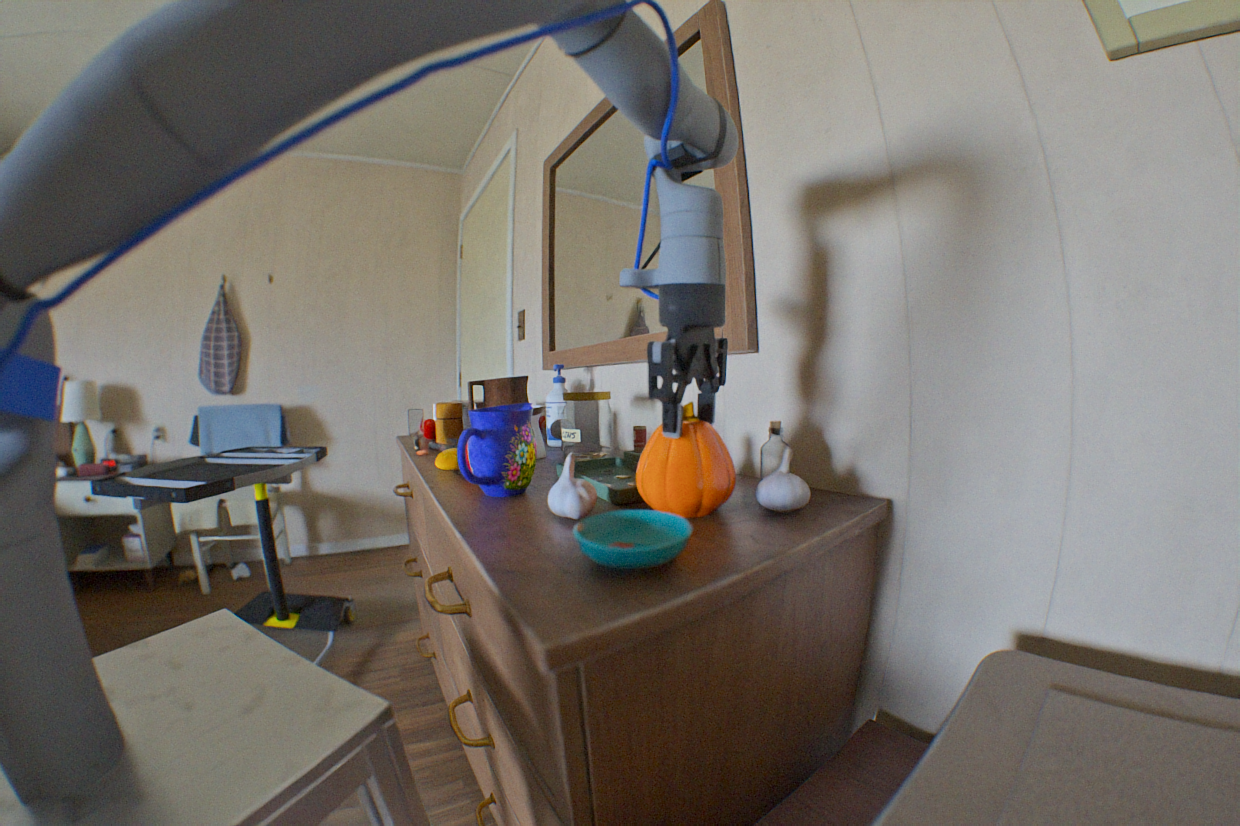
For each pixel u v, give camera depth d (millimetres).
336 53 137
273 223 1962
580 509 459
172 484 778
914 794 183
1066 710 199
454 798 728
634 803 279
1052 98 291
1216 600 174
